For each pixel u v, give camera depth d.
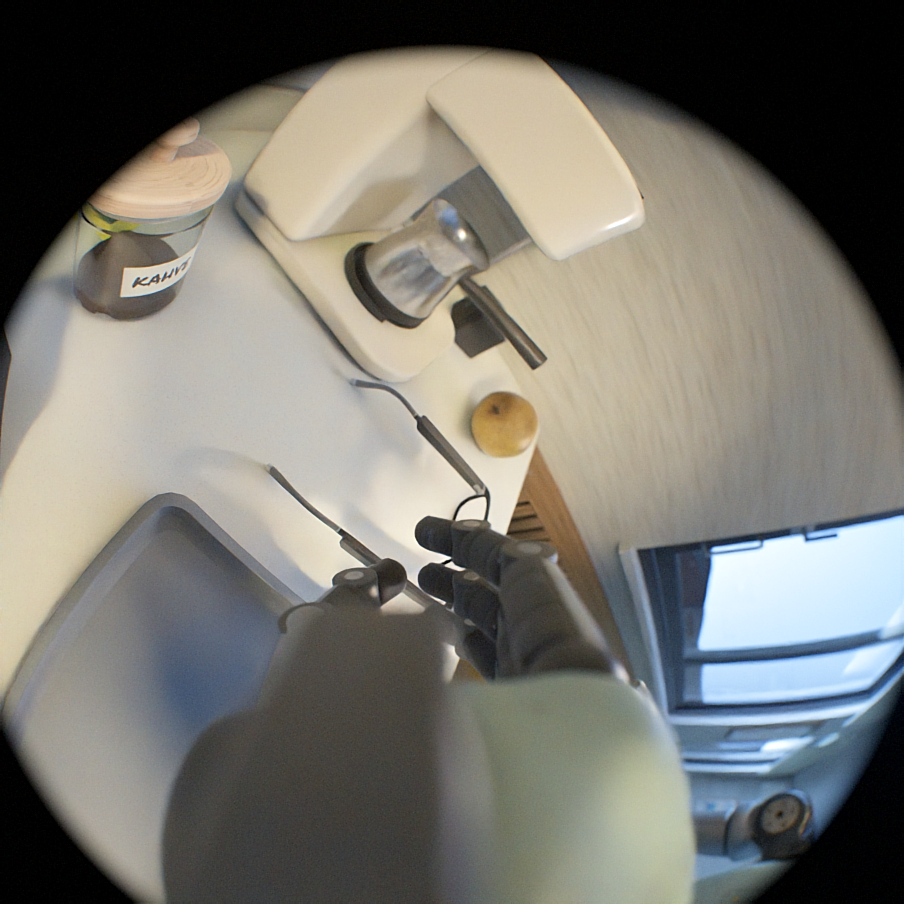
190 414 0.151
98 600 0.103
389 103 0.088
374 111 0.093
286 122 0.099
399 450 0.278
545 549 0.097
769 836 0.204
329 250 0.212
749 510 0.483
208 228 0.148
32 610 0.076
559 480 0.636
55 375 0.087
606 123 0.178
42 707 0.068
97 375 0.107
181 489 0.145
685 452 0.475
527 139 0.094
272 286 0.194
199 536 0.146
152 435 0.133
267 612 0.172
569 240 0.138
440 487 0.314
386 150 0.122
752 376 0.334
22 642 0.069
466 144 0.106
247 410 0.178
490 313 0.247
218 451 0.163
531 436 0.337
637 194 0.100
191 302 0.147
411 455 0.289
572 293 0.377
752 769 1.954
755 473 0.431
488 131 0.095
